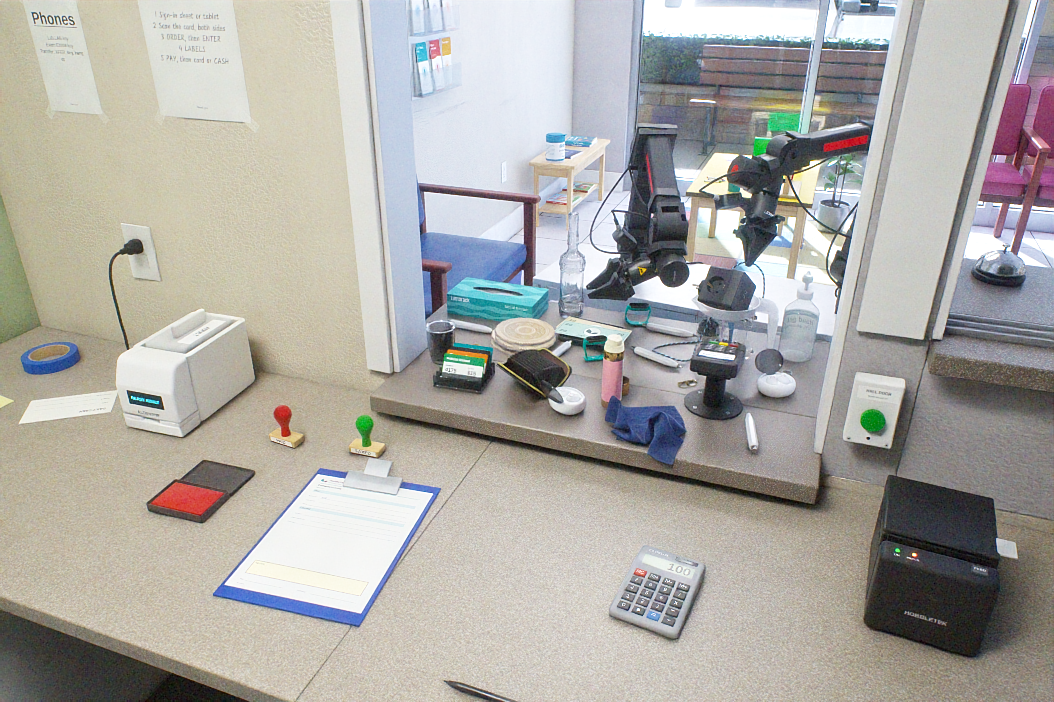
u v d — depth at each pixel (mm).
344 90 1358
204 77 1464
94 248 1766
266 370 1734
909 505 1099
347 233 1500
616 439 1381
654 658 1028
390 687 988
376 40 1326
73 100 1602
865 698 973
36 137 1685
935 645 1037
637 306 1777
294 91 1410
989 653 1036
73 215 1745
